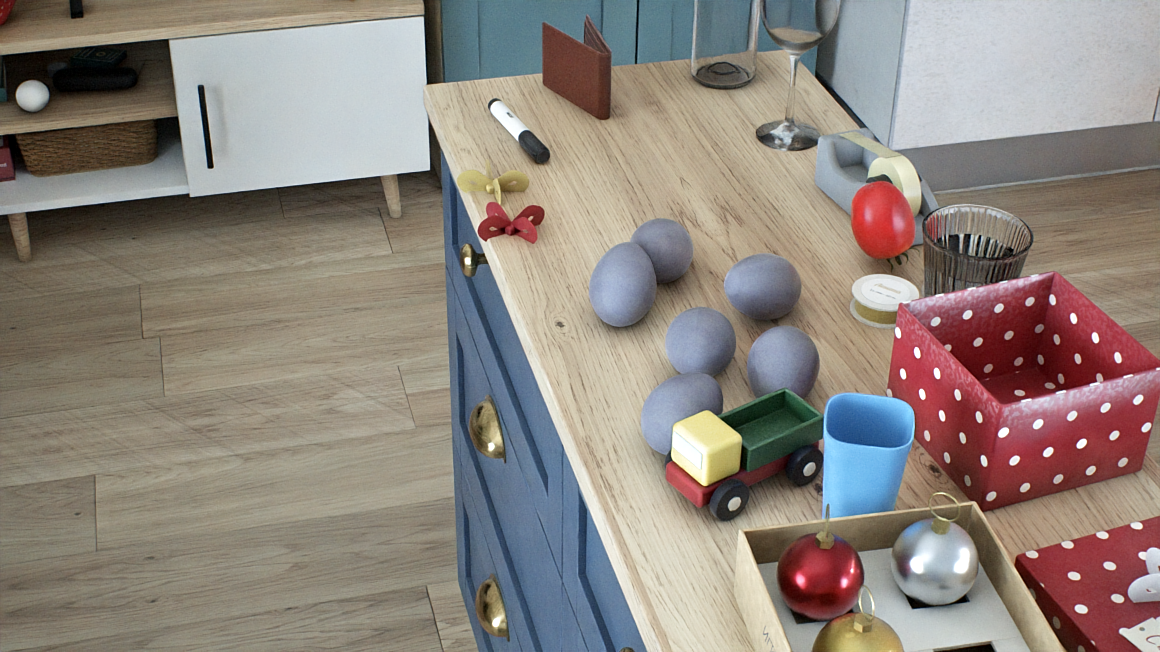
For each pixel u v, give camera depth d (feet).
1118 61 10.813
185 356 9.496
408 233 10.713
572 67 5.903
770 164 5.599
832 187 5.365
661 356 4.617
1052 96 10.829
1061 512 4.058
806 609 3.556
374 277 10.250
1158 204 11.168
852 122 5.879
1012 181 11.354
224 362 9.449
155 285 10.143
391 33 9.961
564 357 4.607
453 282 6.348
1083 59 10.732
